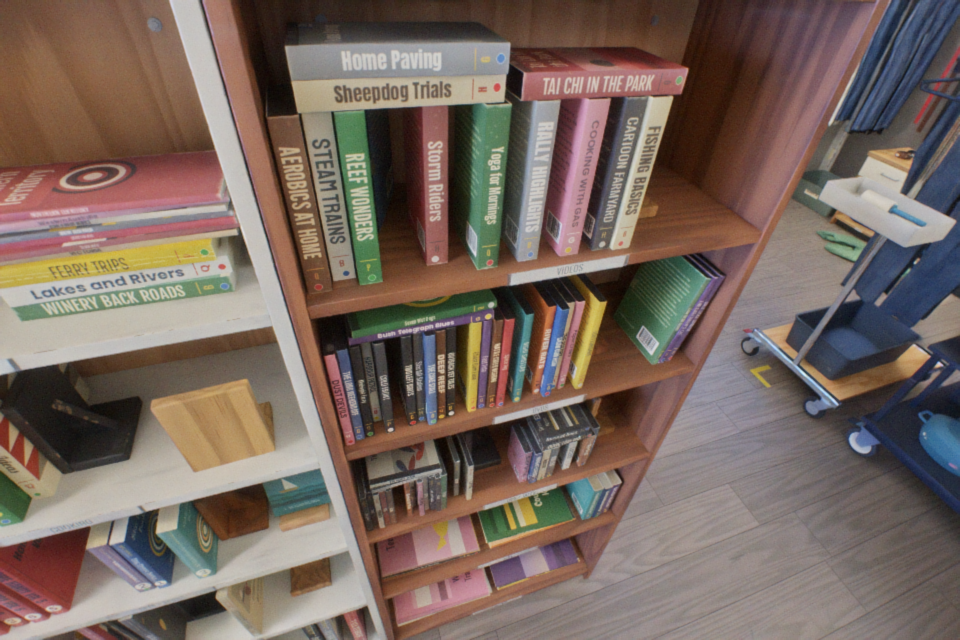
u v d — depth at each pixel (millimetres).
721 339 2466
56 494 604
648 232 644
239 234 571
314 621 1031
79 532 816
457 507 923
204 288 490
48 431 590
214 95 341
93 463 629
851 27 504
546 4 627
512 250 585
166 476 634
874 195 1610
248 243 423
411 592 1381
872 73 3071
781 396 2180
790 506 1757
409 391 664
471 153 500
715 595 1507
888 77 2913
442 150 472
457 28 445
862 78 3074
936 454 1659
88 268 436
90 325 454
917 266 1851
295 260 456
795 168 599
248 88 346
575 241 580
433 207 511
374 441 694
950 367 1720
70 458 625
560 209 563
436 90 416
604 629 1421
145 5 494
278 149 402
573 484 1247
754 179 661
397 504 922
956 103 1637
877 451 1872
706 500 1763
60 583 739
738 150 677
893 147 3411
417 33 417
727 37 658
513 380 739
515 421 1088
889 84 2939
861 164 3647
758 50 616
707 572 1562
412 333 596
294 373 541
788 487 1818
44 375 604
